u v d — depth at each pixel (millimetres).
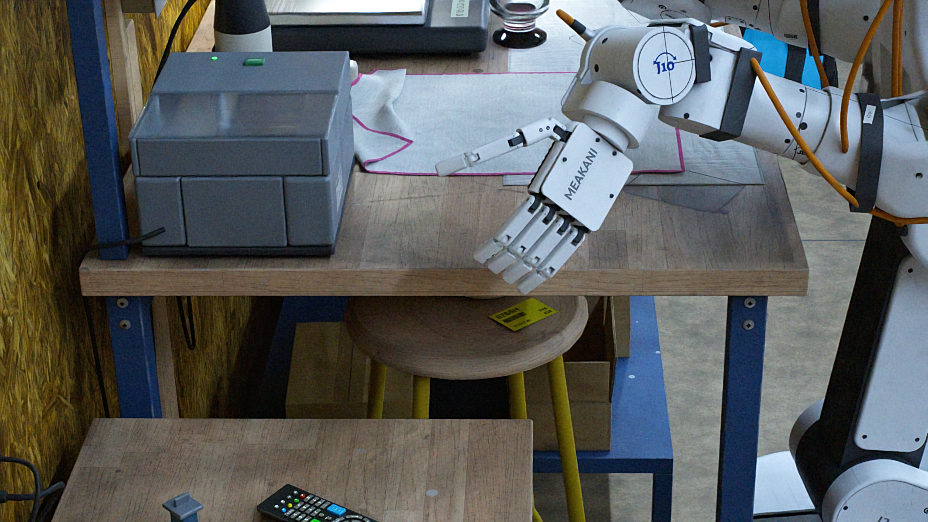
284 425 1974
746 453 2034
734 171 2117
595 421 2777
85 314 2121
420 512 1822
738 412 2009
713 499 3056
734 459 2039
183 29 2708
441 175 1686
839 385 2191
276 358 3083
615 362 2727
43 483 1941
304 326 2979
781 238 1961
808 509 2387
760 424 3262
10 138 1822
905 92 2039
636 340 3111
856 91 4678
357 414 2774
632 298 3247
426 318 2308
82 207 2108
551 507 3045
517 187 2093
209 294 1941
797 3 2108
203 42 2553
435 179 2119
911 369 2108
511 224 1695
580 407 2766
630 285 1915
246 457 1919
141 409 2038
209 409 2916
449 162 1682
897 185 1766
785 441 3210
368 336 2271
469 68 2439
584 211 1709
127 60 2258
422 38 2449
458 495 1847
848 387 2162
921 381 2118
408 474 1883
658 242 1958
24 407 1870
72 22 1819
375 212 2042
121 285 1940
